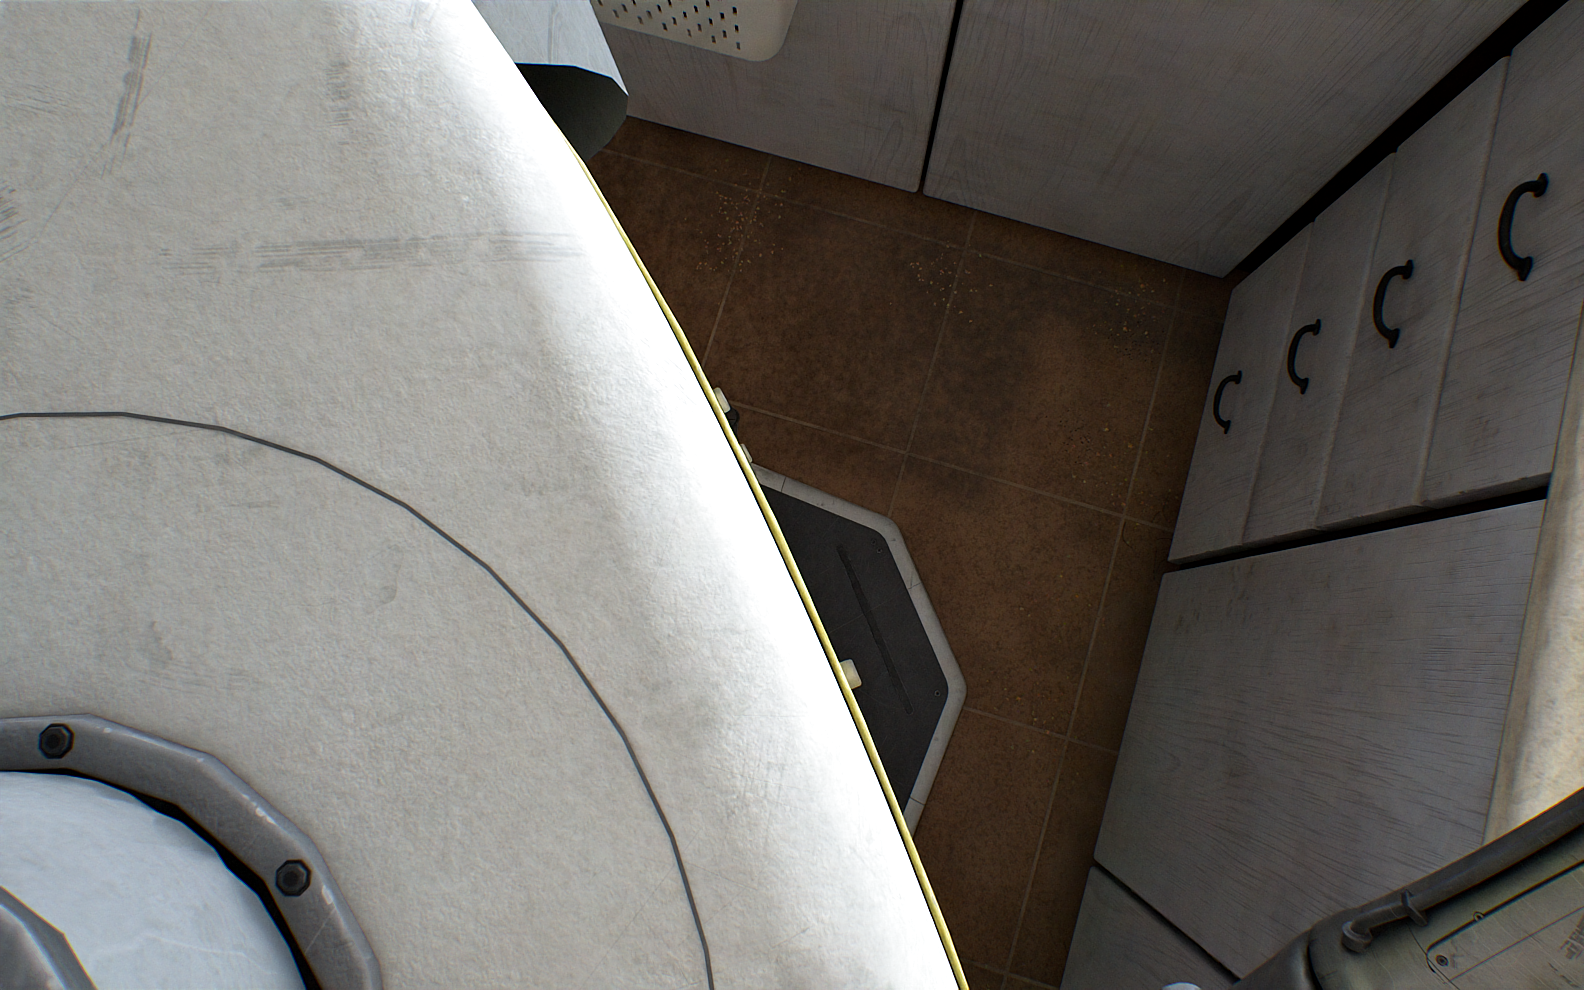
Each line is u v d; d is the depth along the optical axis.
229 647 0.090
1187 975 0.928
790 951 0.086
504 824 0.087
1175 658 1.209
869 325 1.515
